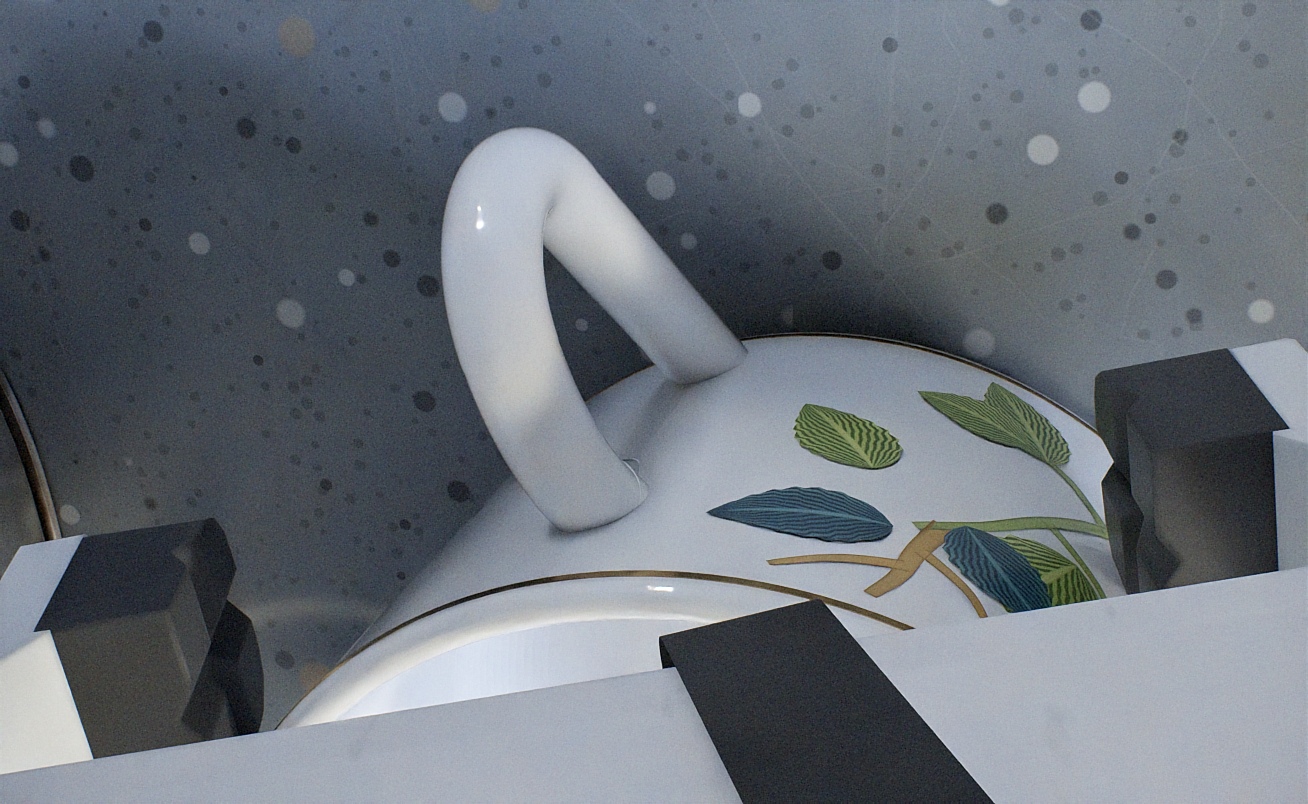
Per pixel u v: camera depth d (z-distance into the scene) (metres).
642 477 0.147
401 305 0.187
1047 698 0.090
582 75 0.173
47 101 0.188
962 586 0.133
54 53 0.186
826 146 0.170
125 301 0.195
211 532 0.146
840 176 0.171
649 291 0.154
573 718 0.095
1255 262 0.164
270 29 0.179
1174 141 0.162
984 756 0.086
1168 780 0.083
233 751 0.098
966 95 0.165
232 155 0.186
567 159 0.140
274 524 0.201
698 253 0.177
